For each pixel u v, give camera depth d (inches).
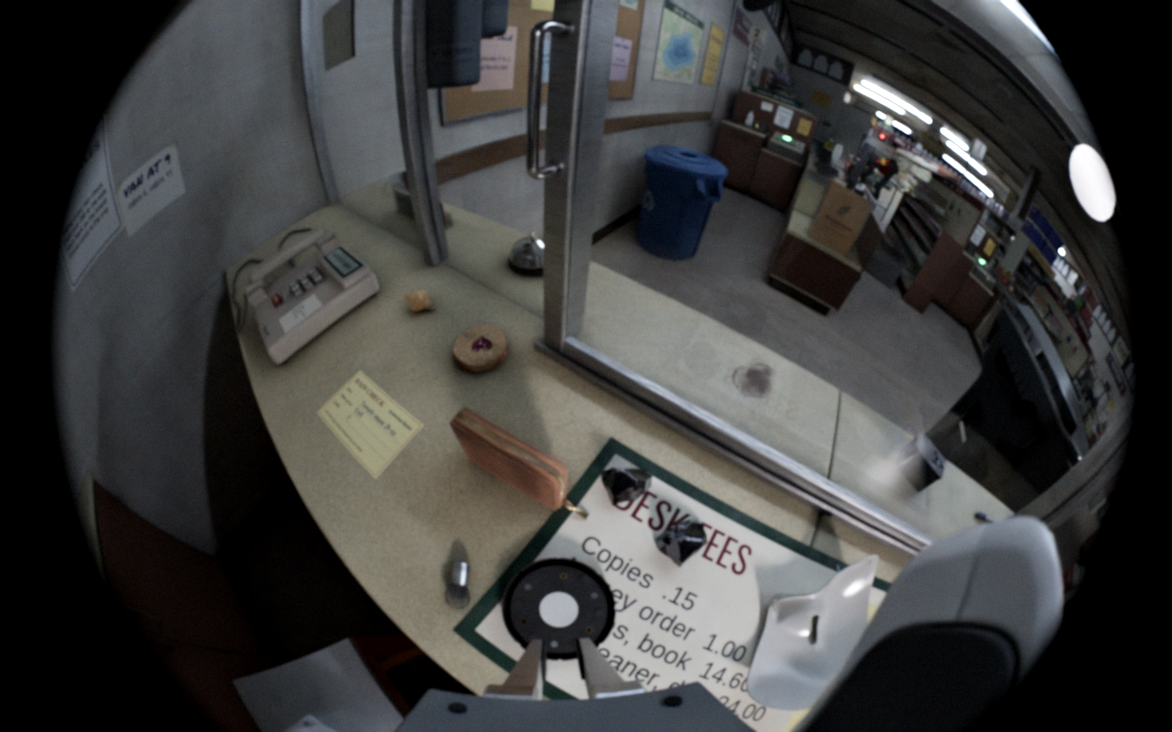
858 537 10.92
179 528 15.59
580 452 13.61
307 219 26.71
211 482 22.95
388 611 8.01
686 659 8.01
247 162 17.79
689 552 10.04
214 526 22.80
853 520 11.13
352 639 10.89
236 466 27.46
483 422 10.45
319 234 17.81
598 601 9.10
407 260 21.75
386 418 13.45
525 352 16.99
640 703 2.61
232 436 26.45
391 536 10.04
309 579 30.05
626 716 2.32
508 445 10.05
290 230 25.15
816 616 8.64
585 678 4.40
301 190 25.71
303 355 15.06
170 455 15.96
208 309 19.90
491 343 16.55
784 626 8.38
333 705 6.72
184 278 15.68
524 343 17.39
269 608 23.41
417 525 10.58
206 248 17.37
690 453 13.95
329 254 18.12
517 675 3.77
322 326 15.93
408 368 15.50
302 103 19.72
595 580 9.85
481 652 7.73
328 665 8.75
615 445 13.95
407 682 24.04
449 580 9.39
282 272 20.19
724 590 9.86
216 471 23.90
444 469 12.34
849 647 6.76
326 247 18.43
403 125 14.19
